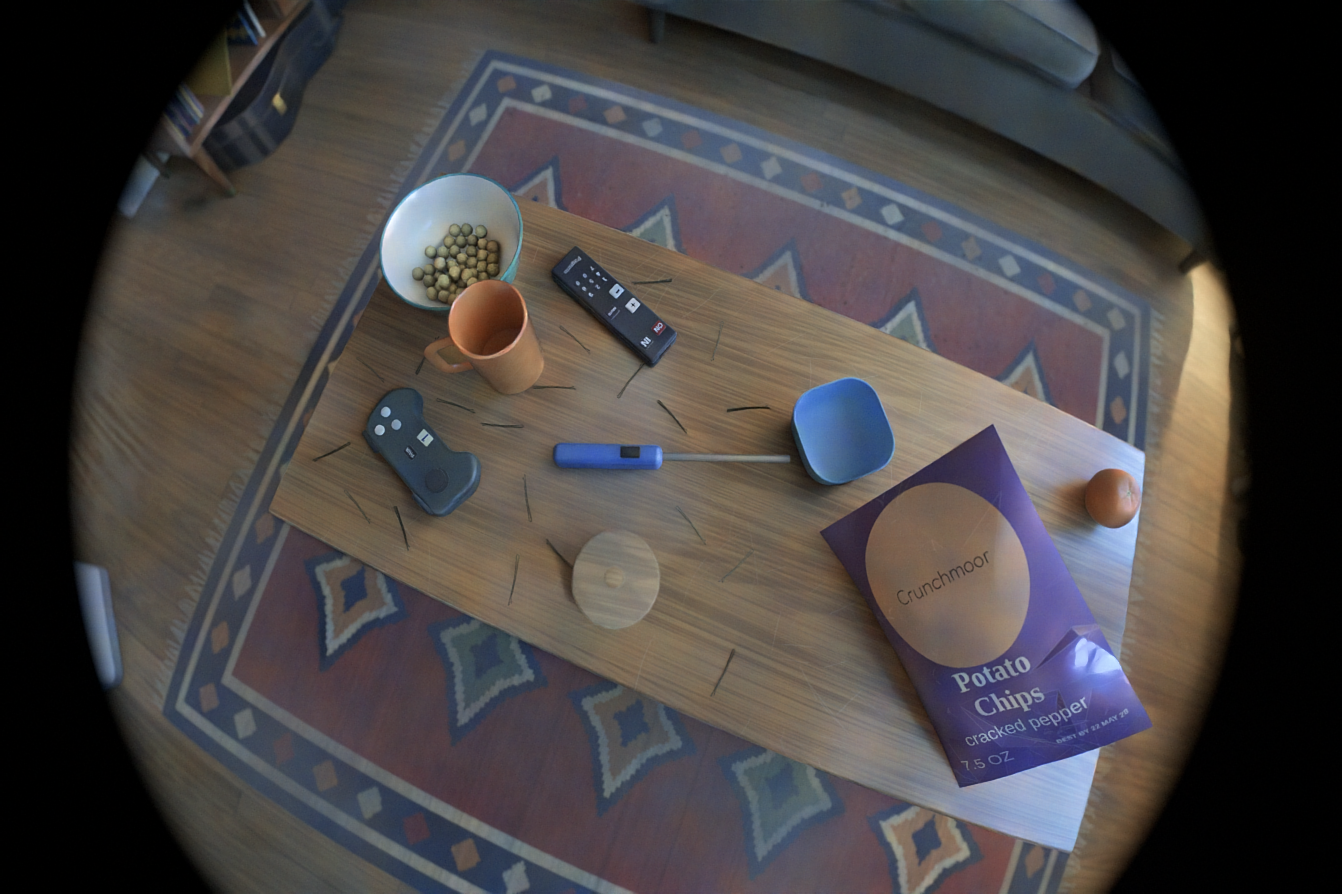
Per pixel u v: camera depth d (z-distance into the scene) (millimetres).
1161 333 1105
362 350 607
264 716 901
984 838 865
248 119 1078
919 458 582
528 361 551
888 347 612
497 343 602
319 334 1075
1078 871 847
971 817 498
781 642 538
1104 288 1121
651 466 557
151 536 978
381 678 923
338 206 1154
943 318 1093
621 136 1190
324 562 968
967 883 847
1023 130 1052
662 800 884
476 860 856
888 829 872
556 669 931
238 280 1112
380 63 1259
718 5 1093
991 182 1185
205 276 1116
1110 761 895
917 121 1222
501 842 864
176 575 961
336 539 557
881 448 561
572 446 552
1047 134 1030
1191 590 968
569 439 584
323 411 589
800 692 527
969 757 480
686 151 1181
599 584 457
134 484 1002
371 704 912
